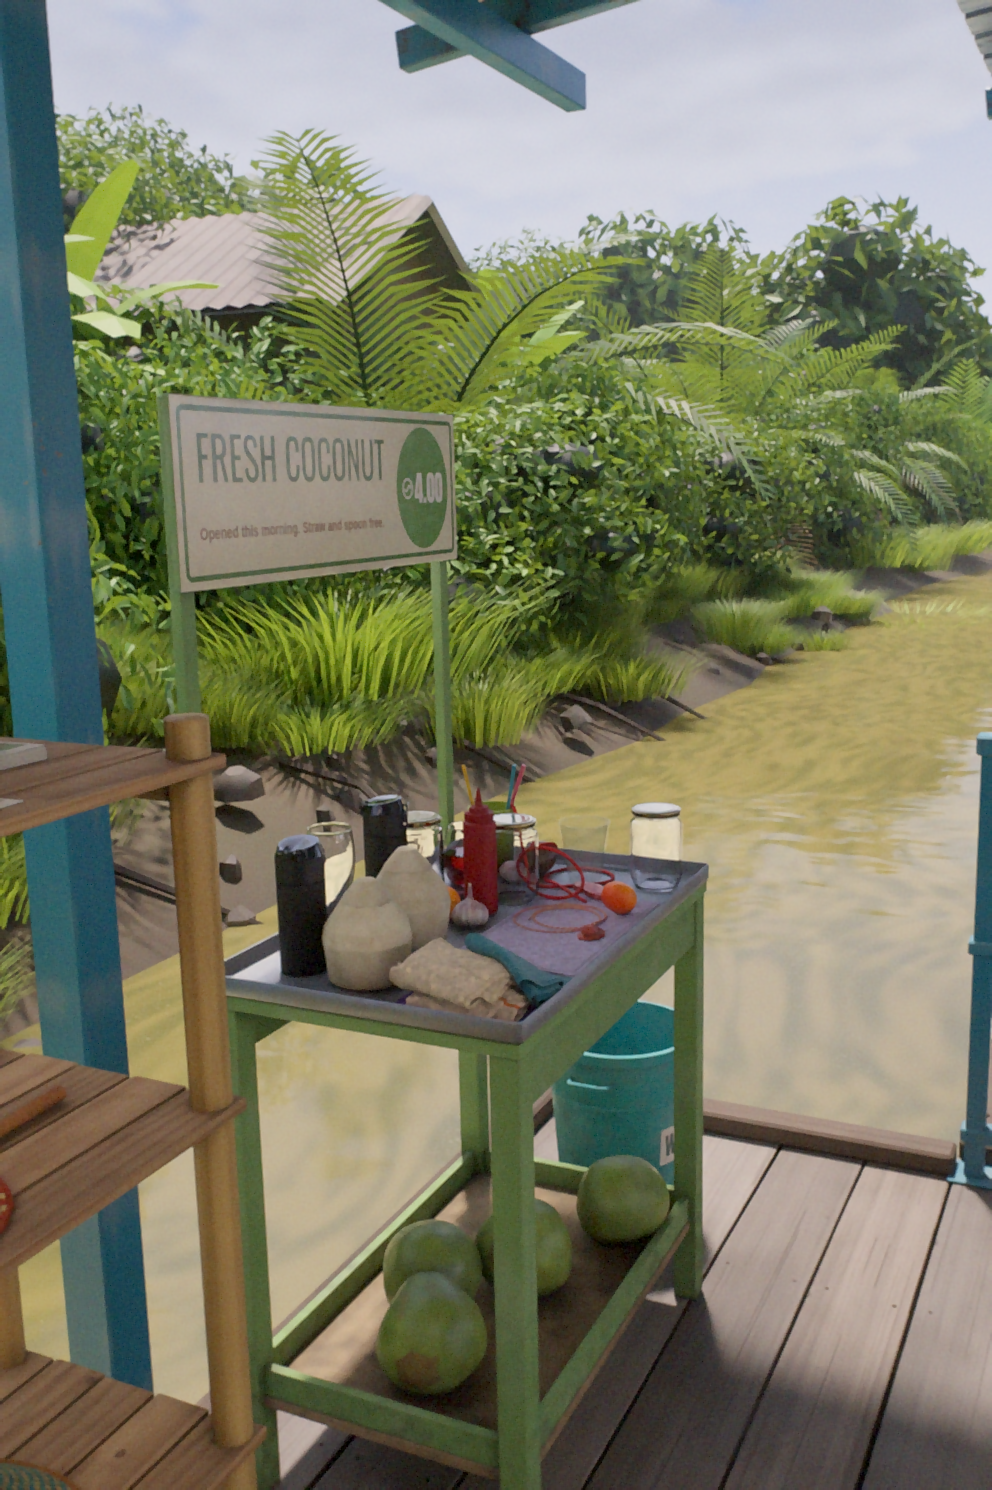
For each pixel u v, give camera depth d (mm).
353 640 9417
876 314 38504
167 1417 1497
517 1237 1790
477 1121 2678
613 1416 2232
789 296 41833
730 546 16704
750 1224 2797
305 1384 2015
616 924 2171
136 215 21074
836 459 24506
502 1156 1777
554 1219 2271
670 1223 2419
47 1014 1783
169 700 6941
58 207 1635
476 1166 2698
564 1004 1848
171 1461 1429
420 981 1811
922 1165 2982
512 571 11685
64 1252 1849
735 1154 3087
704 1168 3027
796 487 17386
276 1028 2067
